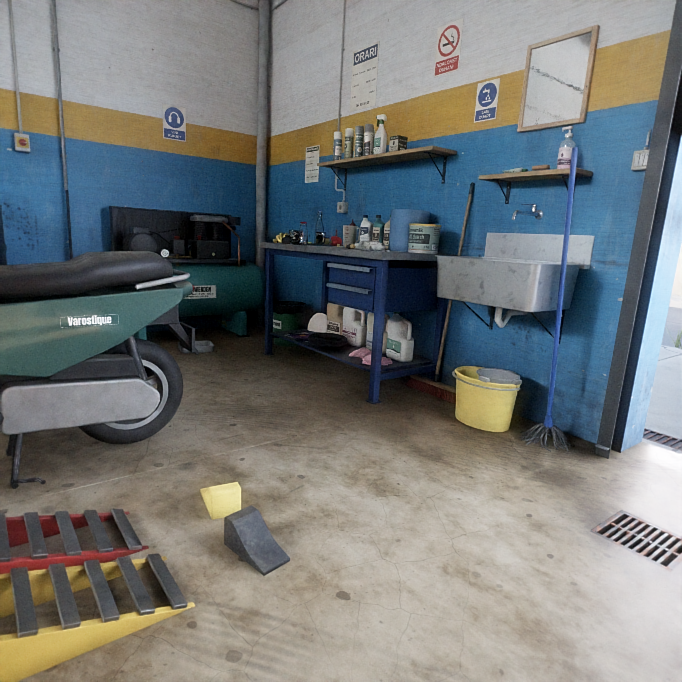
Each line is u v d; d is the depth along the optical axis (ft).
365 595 4.317
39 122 12.005
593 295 7.797
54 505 5.435
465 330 9.910
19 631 3.295
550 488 6.415
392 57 10.854
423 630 3.962
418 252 9.497
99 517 5.152
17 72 11.499
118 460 6.554
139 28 12.885
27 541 4.773
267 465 6.636
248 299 14.521
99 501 5.561
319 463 6.775
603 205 7.552
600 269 7.674
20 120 11.697
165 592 4.138
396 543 5.080
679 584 4.679
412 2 10.251
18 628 3.321
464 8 9.243
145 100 13.321
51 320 5.615
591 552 5.102
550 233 8.280
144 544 4.850
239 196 15.503
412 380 10.337
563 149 7.595
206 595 4.217
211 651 3.659
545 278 7.173
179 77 13.721
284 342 13.694
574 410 8.221
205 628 3.867
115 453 6.750
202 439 7.349
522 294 7.206
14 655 3.289
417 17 10.179
